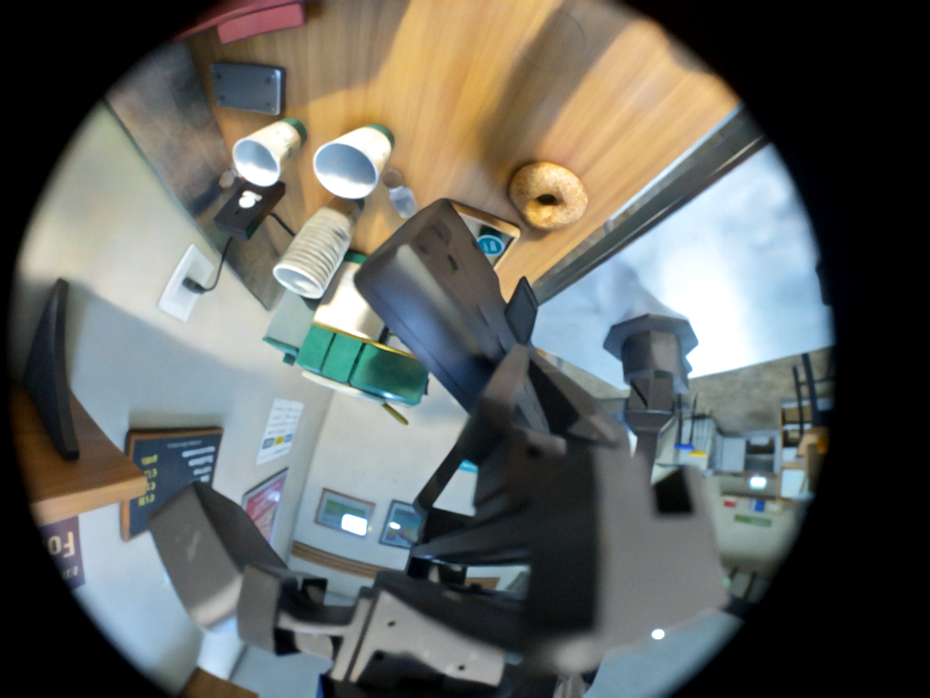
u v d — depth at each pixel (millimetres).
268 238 443
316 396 1455
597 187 167
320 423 1805
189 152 142
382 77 119
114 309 141
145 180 111
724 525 1692
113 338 149
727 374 1186
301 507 1676
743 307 133
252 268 435
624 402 2939
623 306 297
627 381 358
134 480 90
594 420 60
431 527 103
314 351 380
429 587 53
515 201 217
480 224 287
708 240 116
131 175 88
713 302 171
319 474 1772
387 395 383
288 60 90
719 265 126
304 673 552
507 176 206
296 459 1349
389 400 435
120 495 72
